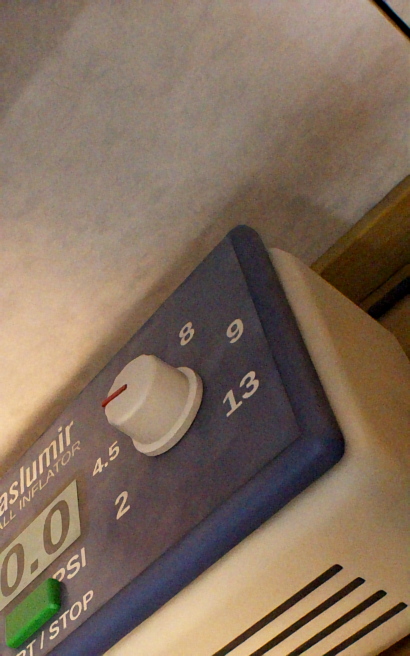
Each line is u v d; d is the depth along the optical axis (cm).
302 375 28.2
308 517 27.9
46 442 40.7
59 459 39.0
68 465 38.0
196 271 36.0
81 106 38.1
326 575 29.5
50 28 35.9
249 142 39.4
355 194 41.3
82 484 36.3
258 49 36.6
